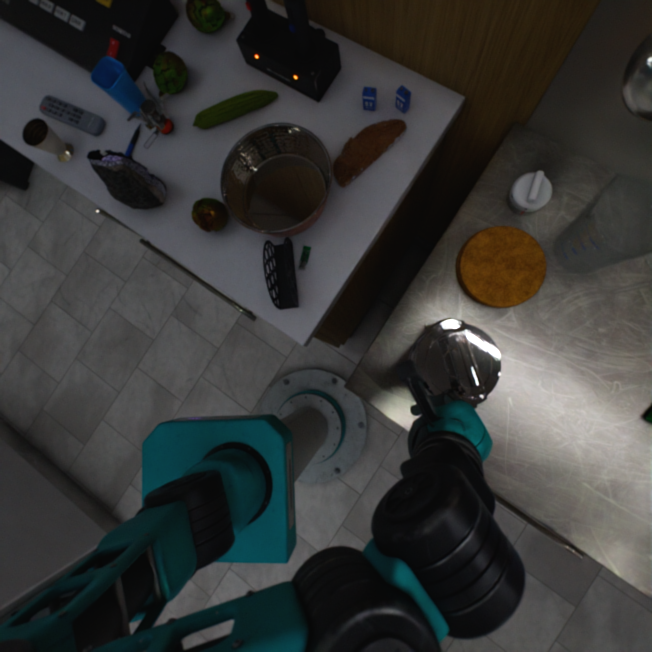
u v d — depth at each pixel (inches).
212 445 29.50
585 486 25.05
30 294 74.46
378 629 7.05
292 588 8.84
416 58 28.63
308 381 63.01
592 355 25.84
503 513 58.39
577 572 56.14
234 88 31.96
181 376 68.20
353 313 48.75
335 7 28.89
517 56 23.68
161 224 31.55
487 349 21.06
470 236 27.86
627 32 18.91
